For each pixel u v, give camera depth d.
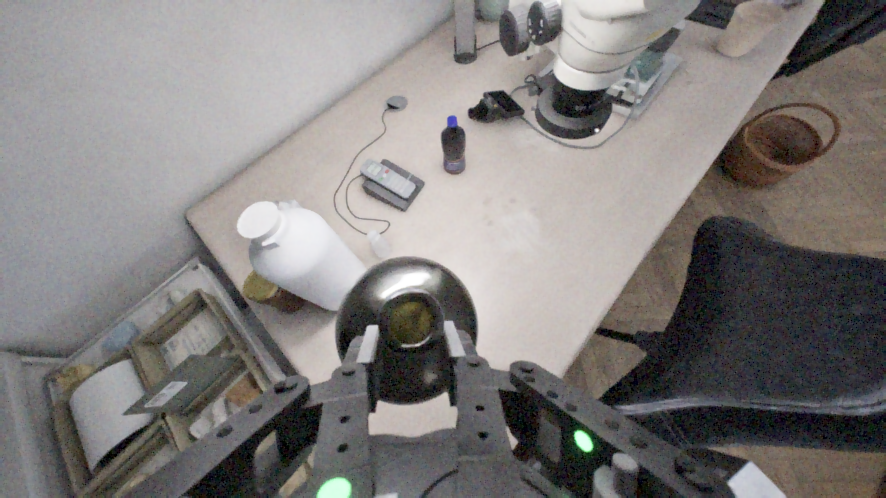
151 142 0.677
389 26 0.949
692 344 0.512
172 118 0.679
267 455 0.091
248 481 0.075
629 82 0.733
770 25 0.755
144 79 0.608
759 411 0.383
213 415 0.599
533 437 0.096
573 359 0.547
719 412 0.415
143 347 0.664
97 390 0.597
